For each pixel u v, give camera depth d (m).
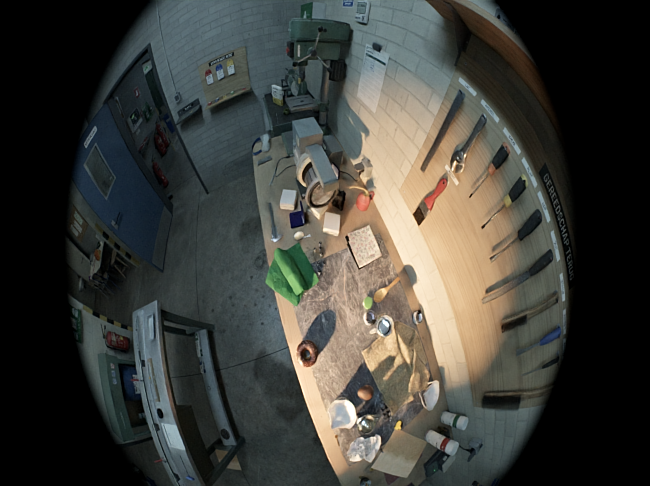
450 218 0.460
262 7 0.644
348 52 0.680
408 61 0.388
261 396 1.193
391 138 0.672
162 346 0.546
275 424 1.095
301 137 0.662
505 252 0.242
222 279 1.585
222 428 0.853
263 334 1.432
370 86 0.655
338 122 1.118
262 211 0.891
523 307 0.161
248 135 1.736
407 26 0.289
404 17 0.270
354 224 0.907
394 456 0.431
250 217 1.910
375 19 0.389
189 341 1.255
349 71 0.758
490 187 0.265
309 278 0.764
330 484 0.825
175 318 0.793
